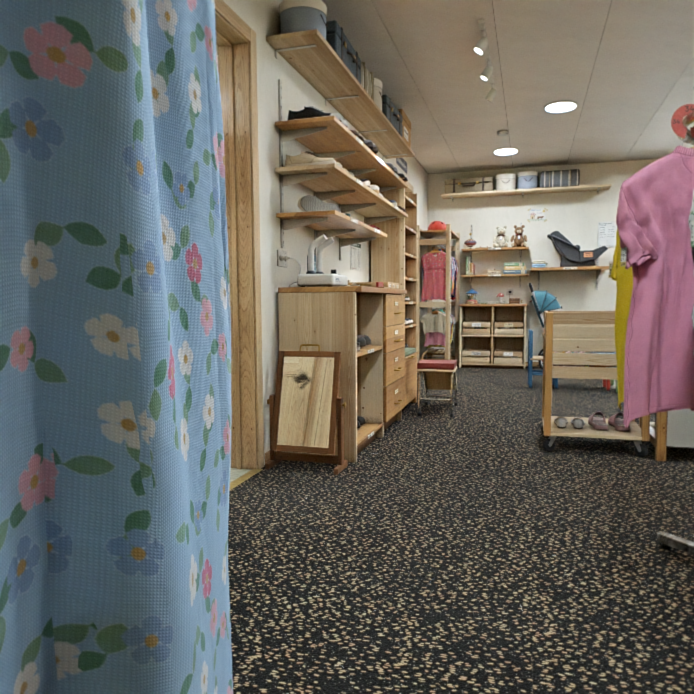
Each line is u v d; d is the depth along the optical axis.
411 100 4.929
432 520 2.285
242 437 3.000
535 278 7.487
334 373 2.971
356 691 1.284
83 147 0.180
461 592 1.718
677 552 1.974
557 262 7.398
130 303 0.194
